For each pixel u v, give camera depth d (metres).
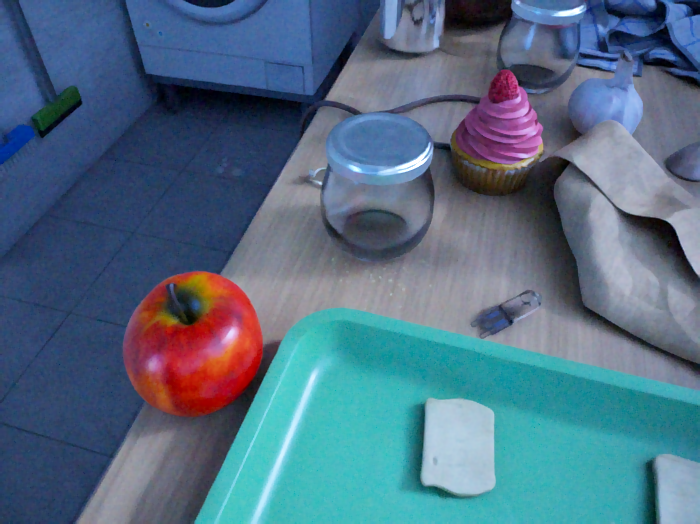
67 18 1.538
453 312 0.322
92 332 1.303
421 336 0.279
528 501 0.243
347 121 0.323
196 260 1.468
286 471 0.253
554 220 0.378
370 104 0.484
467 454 0.253
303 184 0.406
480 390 0.280
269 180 1.708
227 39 1.676
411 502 0.243
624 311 0.307
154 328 0.241
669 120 0.468
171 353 0.235
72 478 1.058
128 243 1.514
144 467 0.257
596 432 0.266
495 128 0.367
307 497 0.245
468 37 0.579
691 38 0.527
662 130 0.457
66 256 1.480
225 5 1.556
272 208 0.387
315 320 0.287
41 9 1.442
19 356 1.255
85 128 1.701
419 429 0.268
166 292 0.254
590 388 0.264
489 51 0.557
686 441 0.259
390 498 0.245
